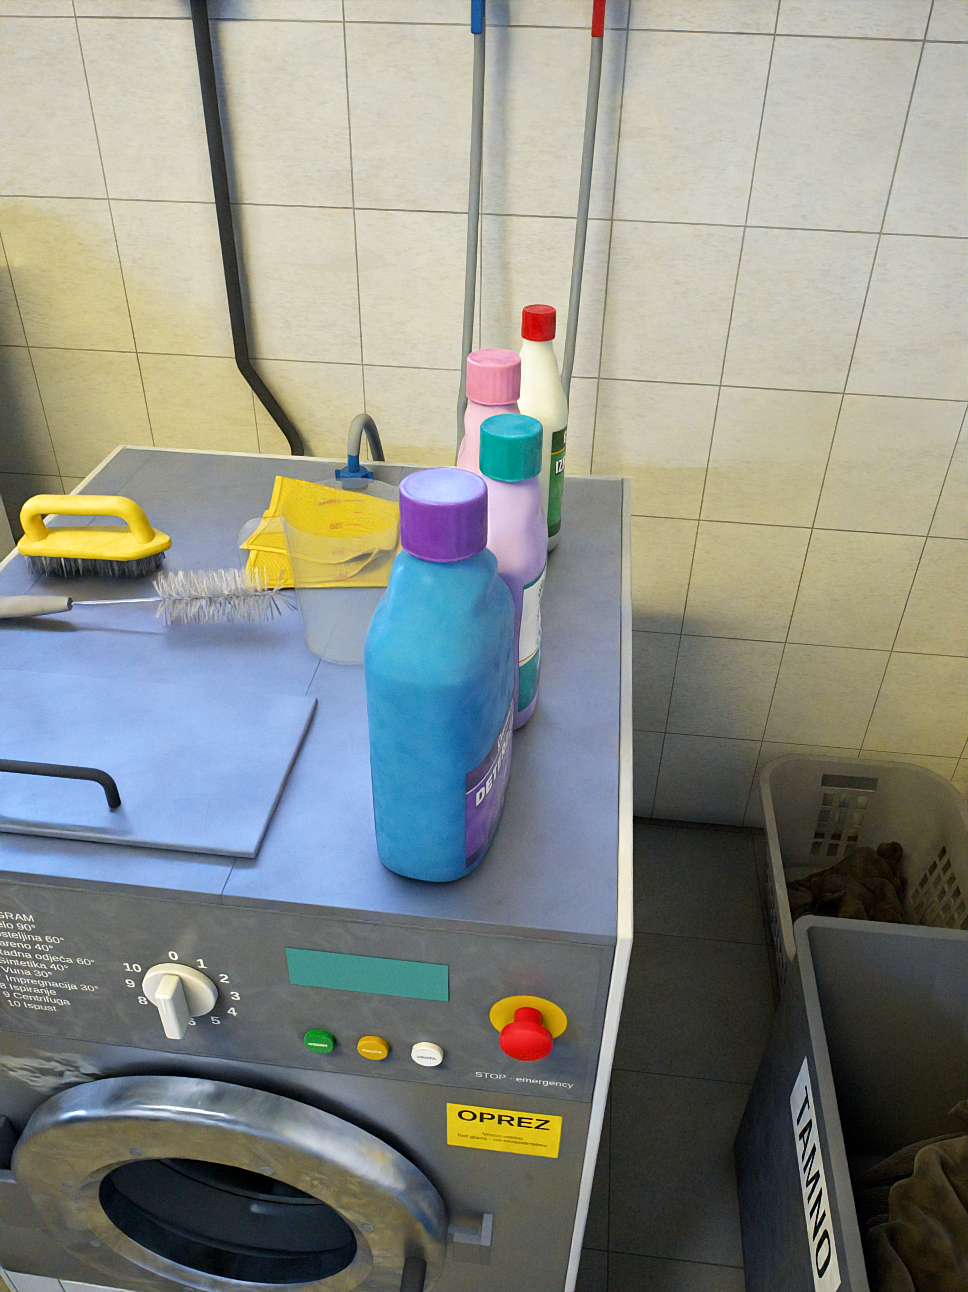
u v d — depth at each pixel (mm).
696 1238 1486
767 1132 1377
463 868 726
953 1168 1188
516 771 834
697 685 1983
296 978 768
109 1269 1041
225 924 741
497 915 710
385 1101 860
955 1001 1344
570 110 1418
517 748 858
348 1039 810
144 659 953
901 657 1889
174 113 1480
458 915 710
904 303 1518
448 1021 779
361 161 1490
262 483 1263
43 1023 852
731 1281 1437
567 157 1455
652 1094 1674
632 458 1718
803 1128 1195
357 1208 890
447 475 644
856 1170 1567
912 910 1963
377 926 721
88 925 762
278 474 1285
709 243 1501
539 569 795
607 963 716
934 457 1654
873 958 1312
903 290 1507
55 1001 830
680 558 1821
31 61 1460
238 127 1482
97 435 1812
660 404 1656
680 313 1566
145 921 750
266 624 1005
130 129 1500
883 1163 1420
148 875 734
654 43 1358
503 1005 759
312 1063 838
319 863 747
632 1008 1810
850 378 1594
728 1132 1622
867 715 1977
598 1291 1424
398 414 1721
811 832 2049
